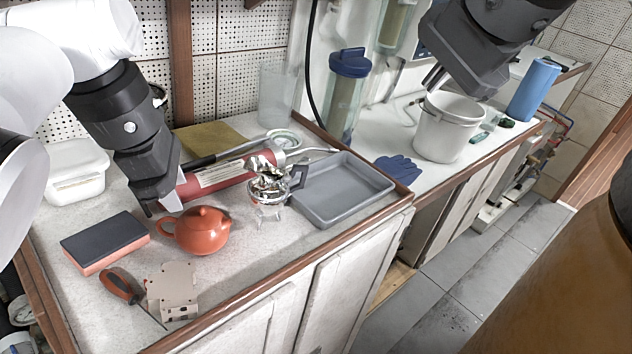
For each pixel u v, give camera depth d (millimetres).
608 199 913
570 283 874
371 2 1194
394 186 830
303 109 1261
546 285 969
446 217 1601
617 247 794
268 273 619
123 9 360
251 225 700
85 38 340
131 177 460
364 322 1629
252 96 1096
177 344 491
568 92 2418
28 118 251
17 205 176
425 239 1692
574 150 2519
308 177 848
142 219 663
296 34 1052
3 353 833
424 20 412
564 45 2371
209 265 610
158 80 866
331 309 855
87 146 673
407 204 845
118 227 600
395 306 1727
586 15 2243
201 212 595
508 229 2362
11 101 237
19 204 179
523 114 1689
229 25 913
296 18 1020
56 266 558
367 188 858
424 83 475
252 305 575
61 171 606
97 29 336
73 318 501
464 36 378
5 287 814
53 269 553
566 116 2449
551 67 1552
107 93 379
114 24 337
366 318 1642
